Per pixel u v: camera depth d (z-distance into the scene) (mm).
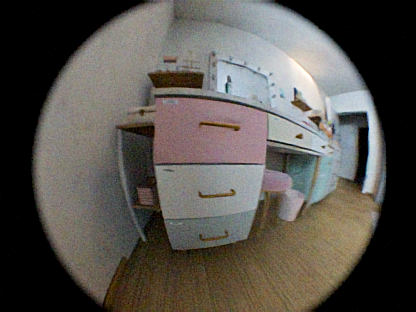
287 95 795
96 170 215
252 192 312
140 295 120
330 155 573
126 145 404
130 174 448
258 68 603
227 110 239
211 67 563
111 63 140
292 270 211
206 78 619
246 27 426
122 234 298
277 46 587
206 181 269
